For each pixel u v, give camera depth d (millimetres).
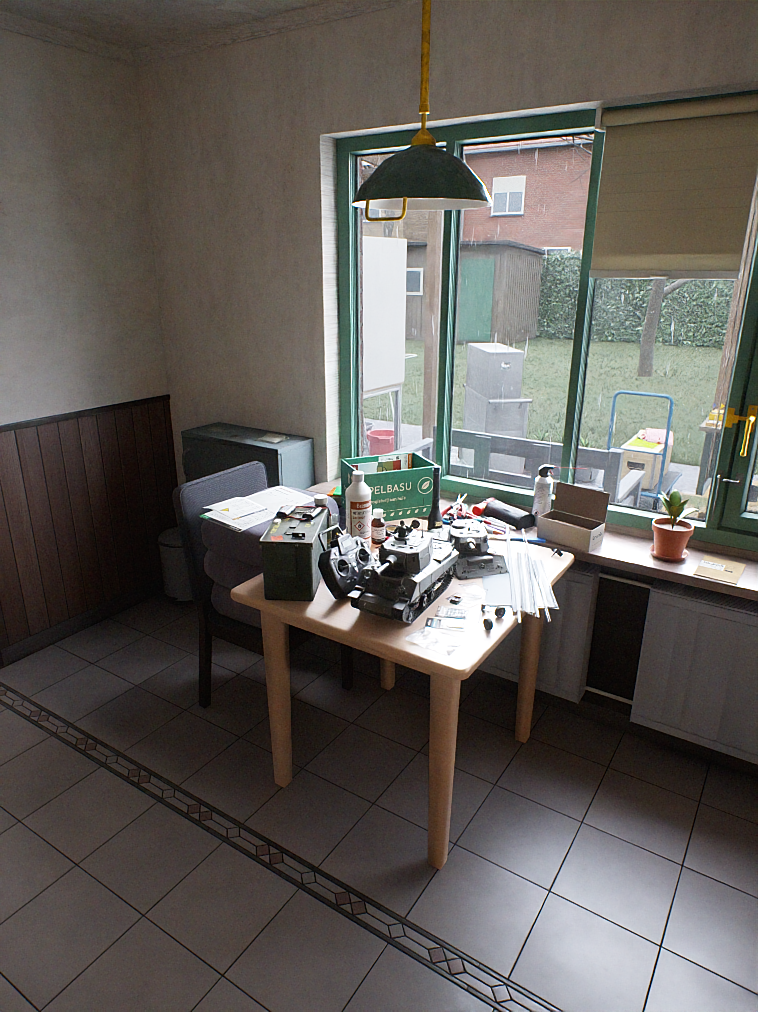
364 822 2142
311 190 2657
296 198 2705
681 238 2083
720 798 2246
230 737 2526
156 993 1636
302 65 2526
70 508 3110
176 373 3386
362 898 1885
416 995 1634
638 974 1685
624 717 2547
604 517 2348
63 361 2953
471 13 2150
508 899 1884
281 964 1705
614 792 2270
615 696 2519
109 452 3229
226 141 2815
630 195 2128
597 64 1998
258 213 2829
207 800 2228
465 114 2249
